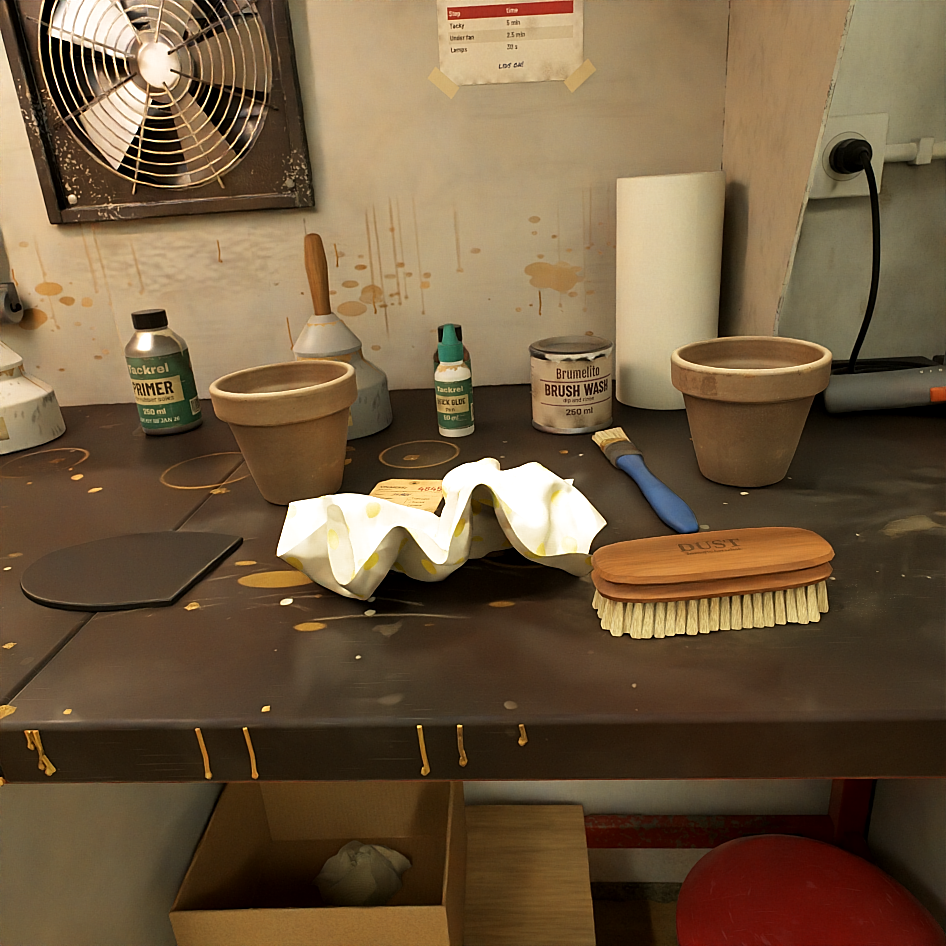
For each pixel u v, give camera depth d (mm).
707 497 568
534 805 1175
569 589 456
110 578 497
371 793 1098
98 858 766
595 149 810
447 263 863
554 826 1134
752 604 405
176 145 891
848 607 418
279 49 779
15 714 378
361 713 362
